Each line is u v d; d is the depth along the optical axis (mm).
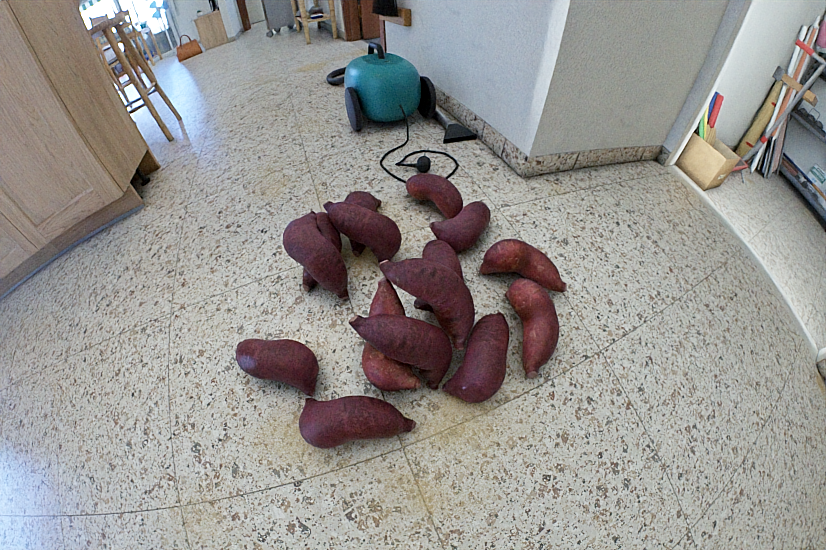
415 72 753
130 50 725
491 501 361
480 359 408
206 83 1531
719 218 698
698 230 656
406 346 378
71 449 359
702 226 668
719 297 527
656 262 586
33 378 432
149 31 2910
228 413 433
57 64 300
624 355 469
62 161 452
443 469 391
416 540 336
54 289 594
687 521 290
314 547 329
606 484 355
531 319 455
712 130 704
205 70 1831
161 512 331
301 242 462
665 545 278
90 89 453
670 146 779
